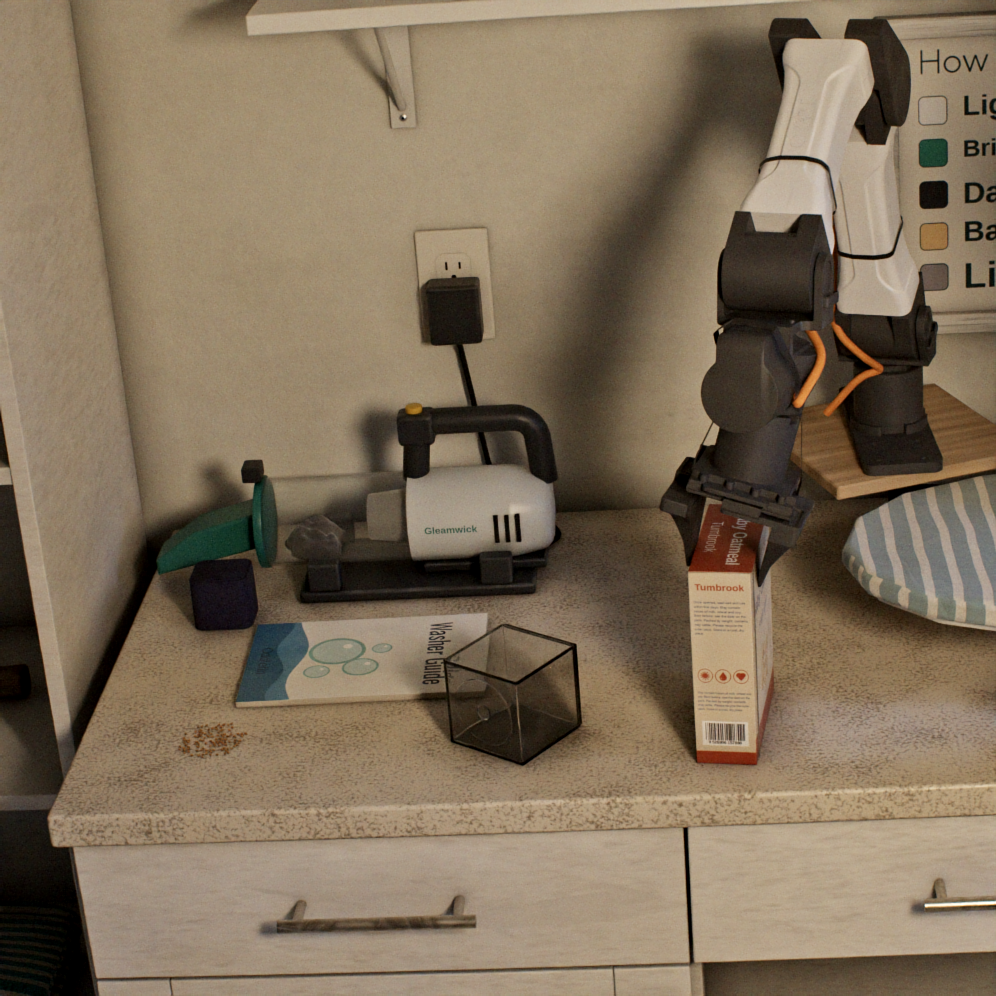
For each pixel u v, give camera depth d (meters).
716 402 1.680
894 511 2.020
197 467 2.373
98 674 2.175
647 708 1.962
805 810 1.824
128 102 2.227
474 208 2.249
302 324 2.306
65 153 2.141
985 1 2.141
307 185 2.250
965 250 2.226
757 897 1.865
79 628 2.115
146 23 2.196
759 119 2.198
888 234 1.982
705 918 1.876
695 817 1.833
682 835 1.847
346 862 1.875
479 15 1.954
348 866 1.876
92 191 2.236
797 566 2.193
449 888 1.879
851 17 2.155
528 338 2.298
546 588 2.191
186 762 1.935
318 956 1.912
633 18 2.167
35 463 1.997
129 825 1.866
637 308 2.279
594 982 1.907
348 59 2.199
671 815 1.833
